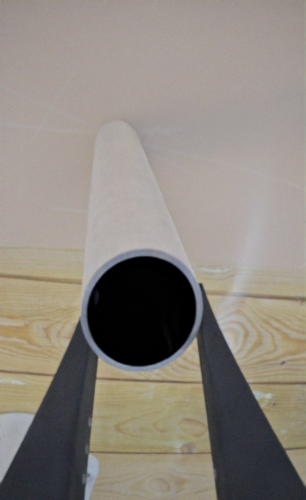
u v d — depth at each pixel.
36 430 0.106
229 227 0.398
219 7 0.324
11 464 0.097
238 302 0.432
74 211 0.374
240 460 0.095
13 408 0.448
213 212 0.391
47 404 0.113
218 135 0.365
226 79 0.347
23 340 0.417
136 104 0.346
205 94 0.350
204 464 0.518
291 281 0.431
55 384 0.119
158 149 0.363
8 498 0.089
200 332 0.138
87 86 0.336
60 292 0.402
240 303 0.433
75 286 0.402
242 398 0.111
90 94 0.339
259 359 0.464
